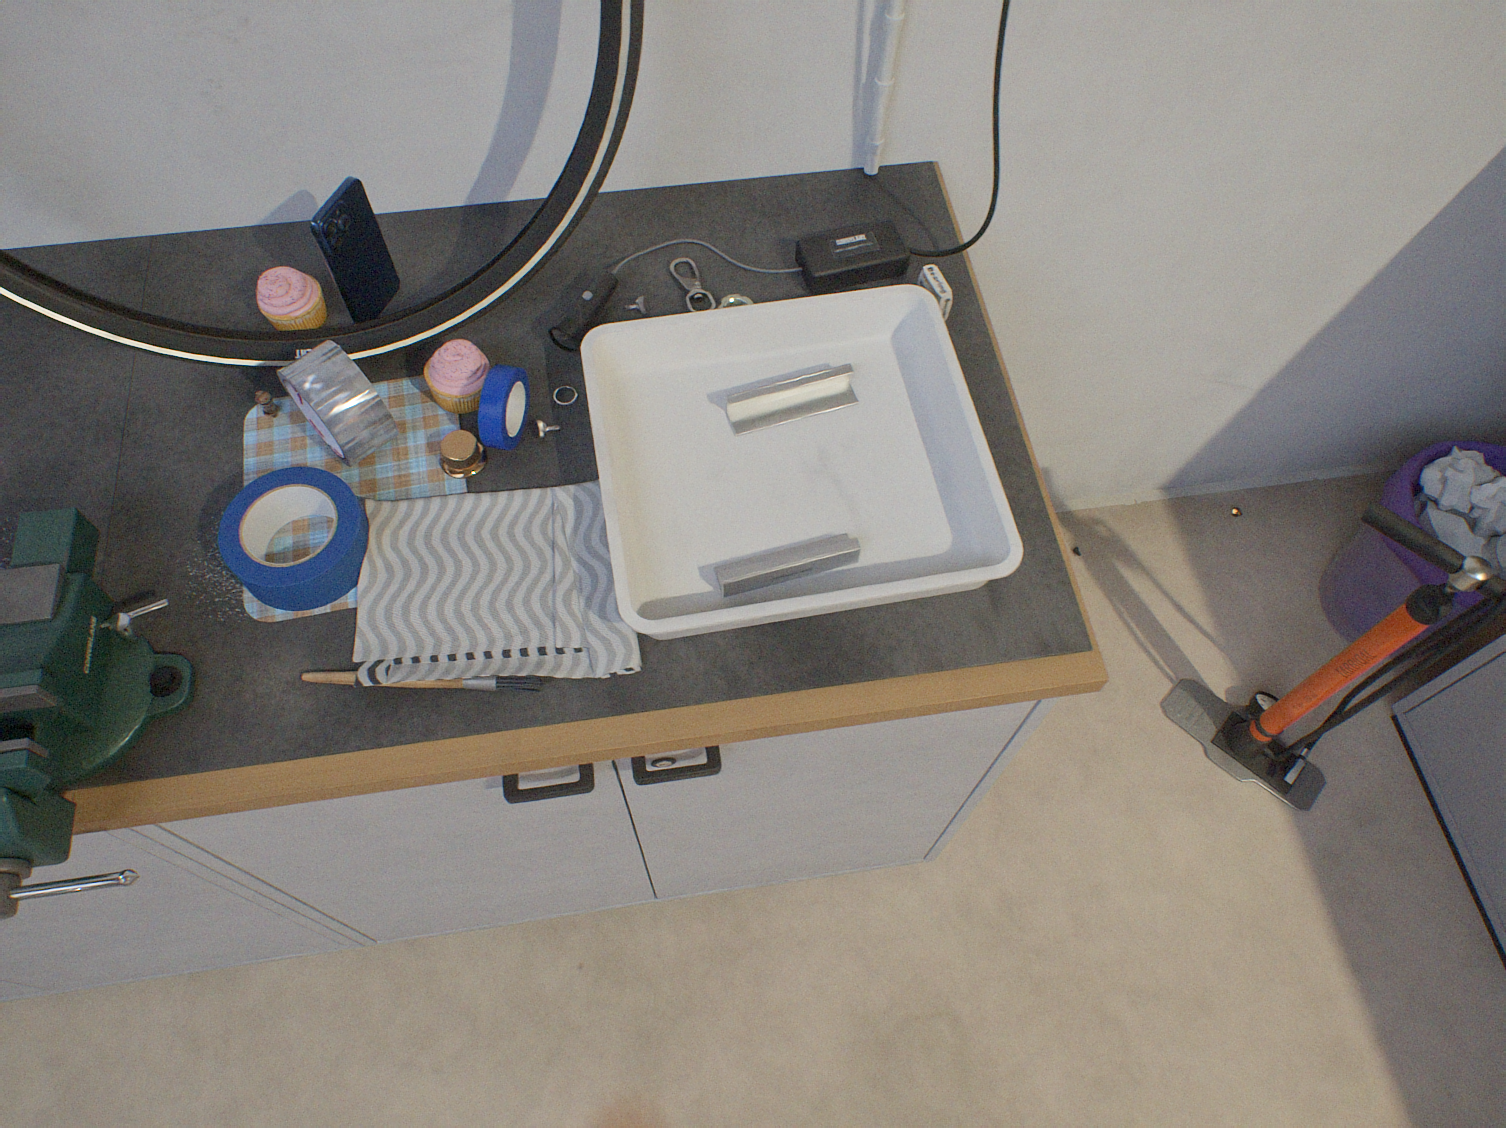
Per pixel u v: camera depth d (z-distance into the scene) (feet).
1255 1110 4.962
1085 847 5.521
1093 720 5.847
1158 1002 5.175
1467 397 6.134
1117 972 5.237
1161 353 5.289
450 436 3.229
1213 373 5.517
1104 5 3.500
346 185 3.177
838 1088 4.977
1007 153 3.997
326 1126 4.869
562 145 3.664
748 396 3.306
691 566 3.126
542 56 3.357
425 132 3.536
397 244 3.715
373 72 3.318
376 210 3.788
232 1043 5.024
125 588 3.077
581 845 4.021
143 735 2.872
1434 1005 5.190
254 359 3.350
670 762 3.269
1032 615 3.084
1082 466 6.166
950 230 3.789
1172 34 3.640
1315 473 6.631
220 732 2.880
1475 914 5.395
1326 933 5.340
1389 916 5.383
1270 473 6.596
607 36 2.838
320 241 3.157
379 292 3.518
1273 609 6.184
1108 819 5.592
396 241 3.722
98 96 3.251
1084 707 5.882
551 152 3.682
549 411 3.393
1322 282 4.980
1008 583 3.131
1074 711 5.870
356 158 3.585
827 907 5.359
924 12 3.423
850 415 3.389
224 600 3.064
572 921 5.307
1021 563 3.163
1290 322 5.223
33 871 3.294
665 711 2.942
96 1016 5.069
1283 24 3.672
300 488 3.057
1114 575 6.271
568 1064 5.005
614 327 3.314
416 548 3.125
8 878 2.495
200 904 3.941
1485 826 5.176
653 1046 5.047
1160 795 5.656
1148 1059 5.056
